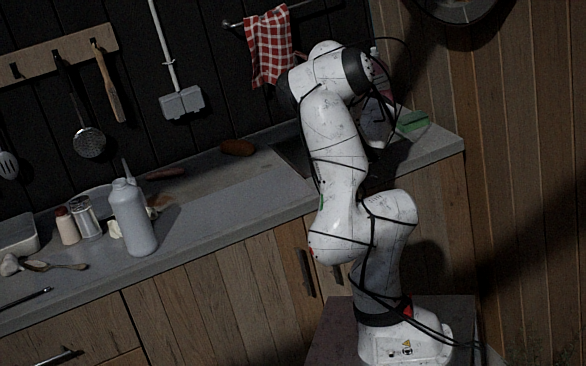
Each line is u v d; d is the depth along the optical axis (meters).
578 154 1.787
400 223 1.522
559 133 1.827
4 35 2.169
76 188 2.425
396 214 1.520
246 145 2.415
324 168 1.495
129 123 2.410
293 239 2.105
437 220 2.280
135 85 2.371
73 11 2.215
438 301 1.811
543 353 2.319
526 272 2.234
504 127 2.053
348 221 1.486
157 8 2.306
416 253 2.298
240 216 2.064
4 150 2.293
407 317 1.567
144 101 2.402
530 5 1.758
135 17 2.291
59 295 1.913
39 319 1.893
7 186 2.338
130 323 2.008
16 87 2.236
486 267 2.472
